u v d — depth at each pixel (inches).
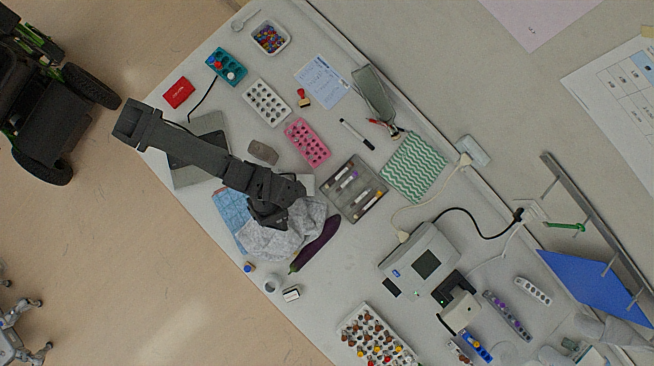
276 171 45.74
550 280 45.92
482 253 46.11
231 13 81.64
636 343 32.70
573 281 37.80
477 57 27.23
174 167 45.64
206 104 46.96
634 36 14.64
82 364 78.45
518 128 29.93
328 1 40.78
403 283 41.32
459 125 39.11
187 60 47.21
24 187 80.20
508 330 45.68
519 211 39.91
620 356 43.84
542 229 40.53
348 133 46.75
